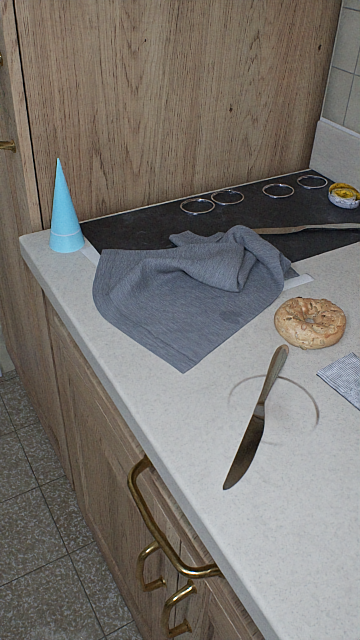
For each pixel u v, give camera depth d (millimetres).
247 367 630
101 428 851
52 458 1596
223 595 574
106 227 872
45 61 729
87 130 819
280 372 619
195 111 897
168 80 839
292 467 522
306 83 982
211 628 668
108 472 910
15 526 1420
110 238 846
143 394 591
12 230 1031
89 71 768
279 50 911
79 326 679
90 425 931
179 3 777
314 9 898
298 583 433
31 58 718
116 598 1283
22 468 1564
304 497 496
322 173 1063
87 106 797
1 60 724
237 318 697
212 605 619
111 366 624
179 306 712
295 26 899
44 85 747
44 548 1376
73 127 805
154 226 880
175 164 938
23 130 770
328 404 588
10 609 1252
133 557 943
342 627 406
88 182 871
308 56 949
